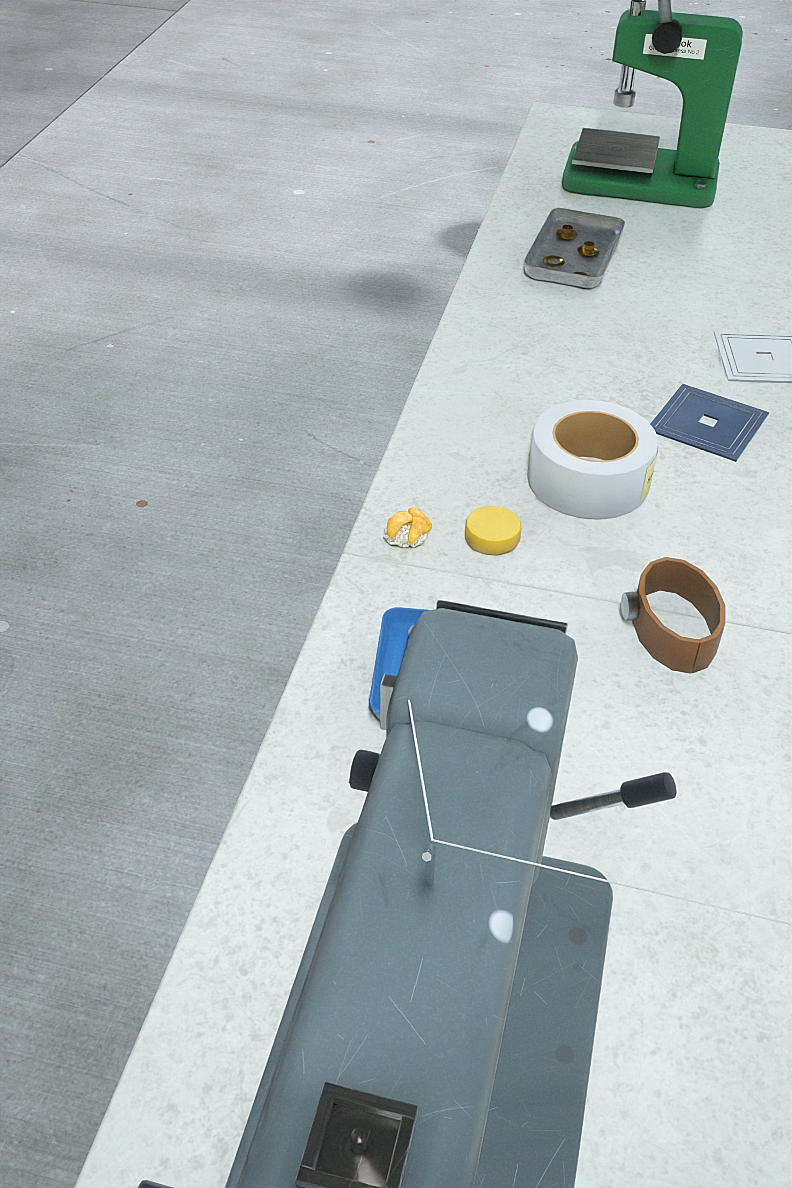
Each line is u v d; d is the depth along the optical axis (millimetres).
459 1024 443
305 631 2018
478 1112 428
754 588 976
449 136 3483
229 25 4129
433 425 1133
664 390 1181
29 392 2517
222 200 3169
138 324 2717
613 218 1406
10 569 2120
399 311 2772
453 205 3165
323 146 3422
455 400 1164
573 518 1037
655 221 1440
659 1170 644
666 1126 661
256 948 736
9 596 2071
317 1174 393
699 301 1306
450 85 3763
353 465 2350
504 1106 658
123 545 2170
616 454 1083
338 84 3758
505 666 568
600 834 800
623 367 1209
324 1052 434
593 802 612
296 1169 404
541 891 756
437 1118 417
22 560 2138
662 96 3720
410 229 3064
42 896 1644
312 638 928
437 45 4015
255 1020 702
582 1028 691
